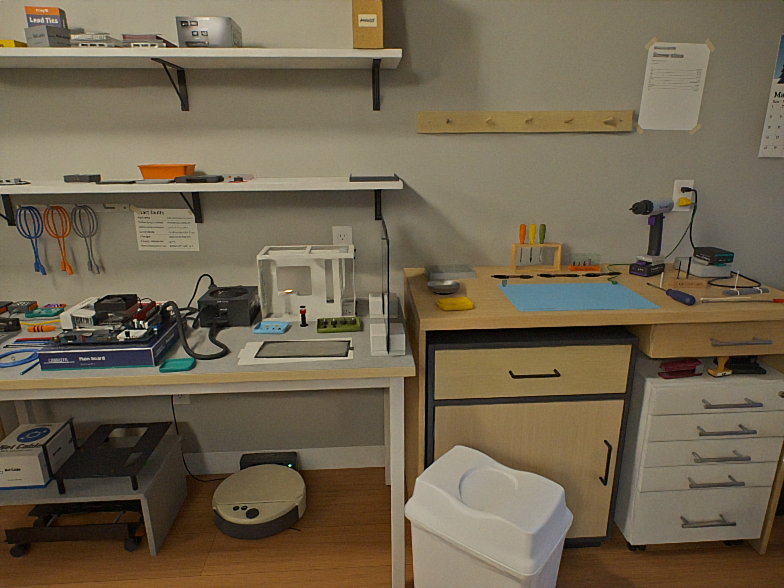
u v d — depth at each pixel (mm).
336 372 1282
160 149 1742
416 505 1275
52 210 1754
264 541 1756
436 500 1237
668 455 1549
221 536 1779
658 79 1777
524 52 1725
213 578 1608
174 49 1434
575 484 1596
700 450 1551
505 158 1823
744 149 1867
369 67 1677
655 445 1536
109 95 1684
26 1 1593
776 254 1993
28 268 1829
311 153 1776
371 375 1291
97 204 1775
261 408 2046
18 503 1593
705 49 1758
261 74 1694
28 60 1488
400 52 1473
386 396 1912
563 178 1856
